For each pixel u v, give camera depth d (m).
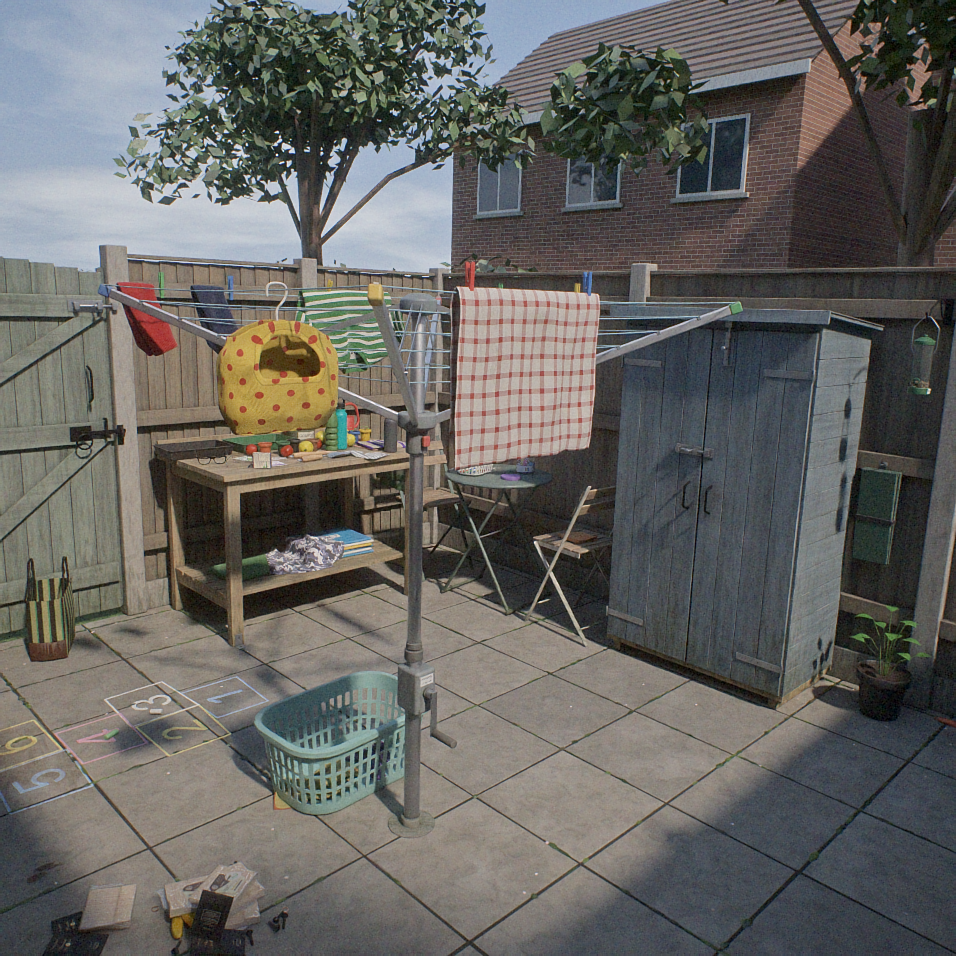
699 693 3.567
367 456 4.235
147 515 4.277
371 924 2.186
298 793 2.725
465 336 1.569
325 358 1.701
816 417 3.170
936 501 3.327
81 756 2.943
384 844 2.514
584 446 1.887
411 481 2.376
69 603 3.797
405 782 2.570
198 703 3.351
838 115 12.673
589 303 1.812
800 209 12.315
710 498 3.497
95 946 2.071
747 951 2.130
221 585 4.037
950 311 3.216
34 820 2.579
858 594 3.650
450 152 11.544
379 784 2.773
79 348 3.891
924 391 3.092
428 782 2.843
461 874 2.388
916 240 7.076
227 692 3.452
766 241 12.490
